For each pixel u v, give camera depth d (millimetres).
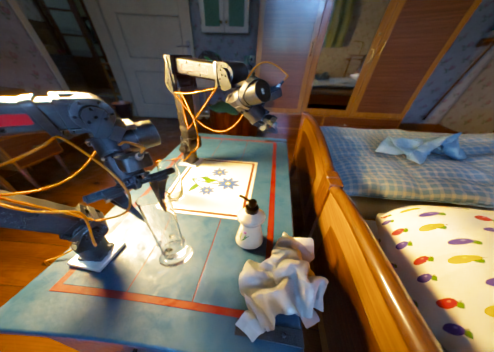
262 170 885
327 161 782
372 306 384
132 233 573
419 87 2111
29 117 293
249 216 466
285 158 991
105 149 367
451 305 353
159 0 2300
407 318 306
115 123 350
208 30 2366
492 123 2218
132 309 412
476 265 353
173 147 2272
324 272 640
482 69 2425
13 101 282
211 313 406
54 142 1580
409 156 912
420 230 443
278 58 2104
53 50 4293
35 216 362
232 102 542
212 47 2606
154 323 392
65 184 1631
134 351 467
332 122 2452
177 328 385
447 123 2695
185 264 494
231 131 2073
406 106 2235
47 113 300
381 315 358
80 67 5044
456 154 939
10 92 1311
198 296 431
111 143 370
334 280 557
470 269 353
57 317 404
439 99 2644
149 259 504
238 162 942
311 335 805
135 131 387
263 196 730
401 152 960
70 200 1465
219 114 1989
